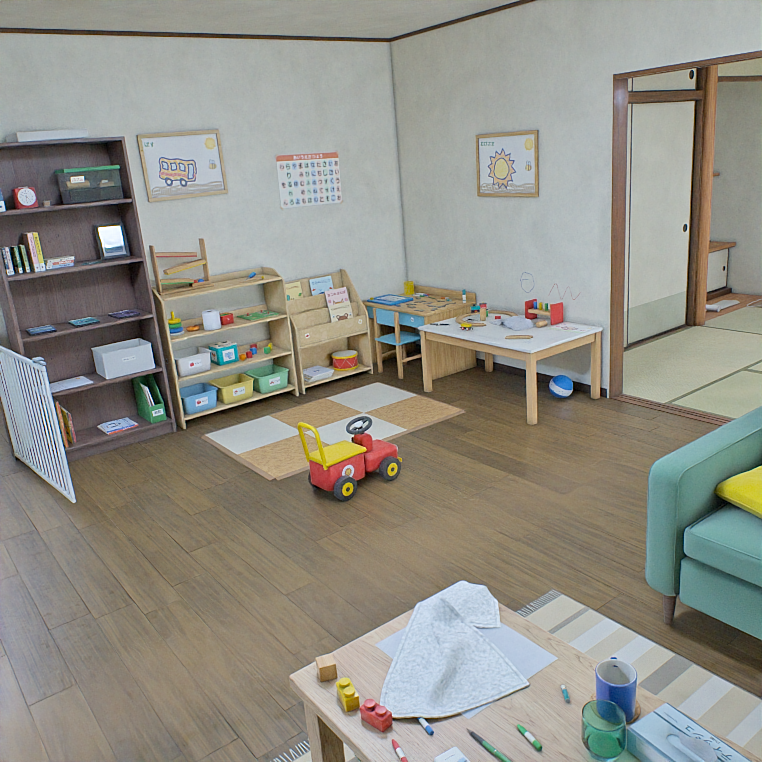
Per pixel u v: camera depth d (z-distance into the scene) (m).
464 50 4.816
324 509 3.422
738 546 2.081
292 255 5.228
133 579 2.966
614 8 3.893
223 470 3.963
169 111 4.512
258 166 4.939
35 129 4.086
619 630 2.403
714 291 7.009
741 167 6.756
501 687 1.560
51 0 3.403
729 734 1.955
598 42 4.018
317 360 5.510
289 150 5.056
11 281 4.138
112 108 4.309
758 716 2.007
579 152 4.290
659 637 2.362
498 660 1.642
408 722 1.492
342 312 5.317
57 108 4.133
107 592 2.889
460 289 5.417
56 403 4.181
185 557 3.102
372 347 5.719
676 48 3.677
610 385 4.516
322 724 1.643
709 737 1.330
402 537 3.113
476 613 1.803
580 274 4.499
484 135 4.835
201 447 4.320
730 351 5.275
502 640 1.714
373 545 3.069
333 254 5.436
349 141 5.334
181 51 4.487
